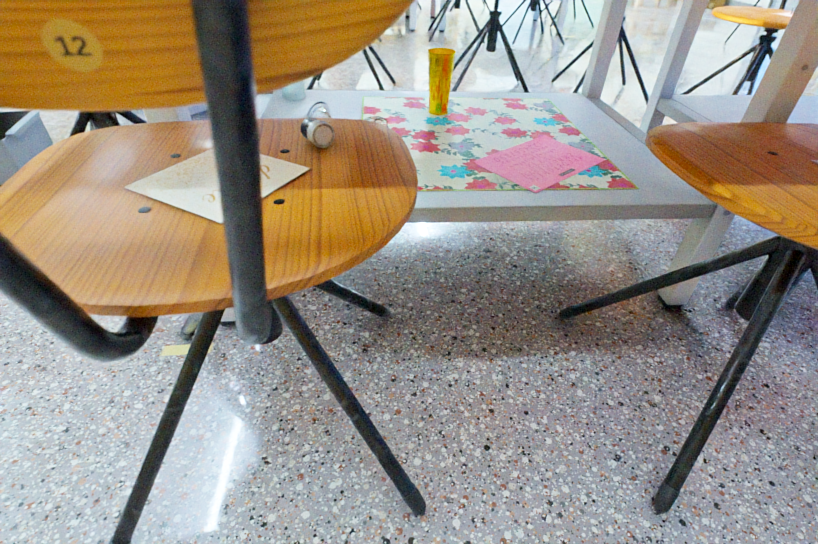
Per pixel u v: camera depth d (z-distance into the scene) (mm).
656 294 998
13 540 565
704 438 596
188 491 620
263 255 256
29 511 592
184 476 637
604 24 1176
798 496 643
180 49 217
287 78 239
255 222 233
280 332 605
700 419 603
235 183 211
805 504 635
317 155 513
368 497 622
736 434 721
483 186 816
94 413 711
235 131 194
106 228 379
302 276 343
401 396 758
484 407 746
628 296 789
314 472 648
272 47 227
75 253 350
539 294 984
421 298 959
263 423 708
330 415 724
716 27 4082
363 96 1213
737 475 666
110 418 705
